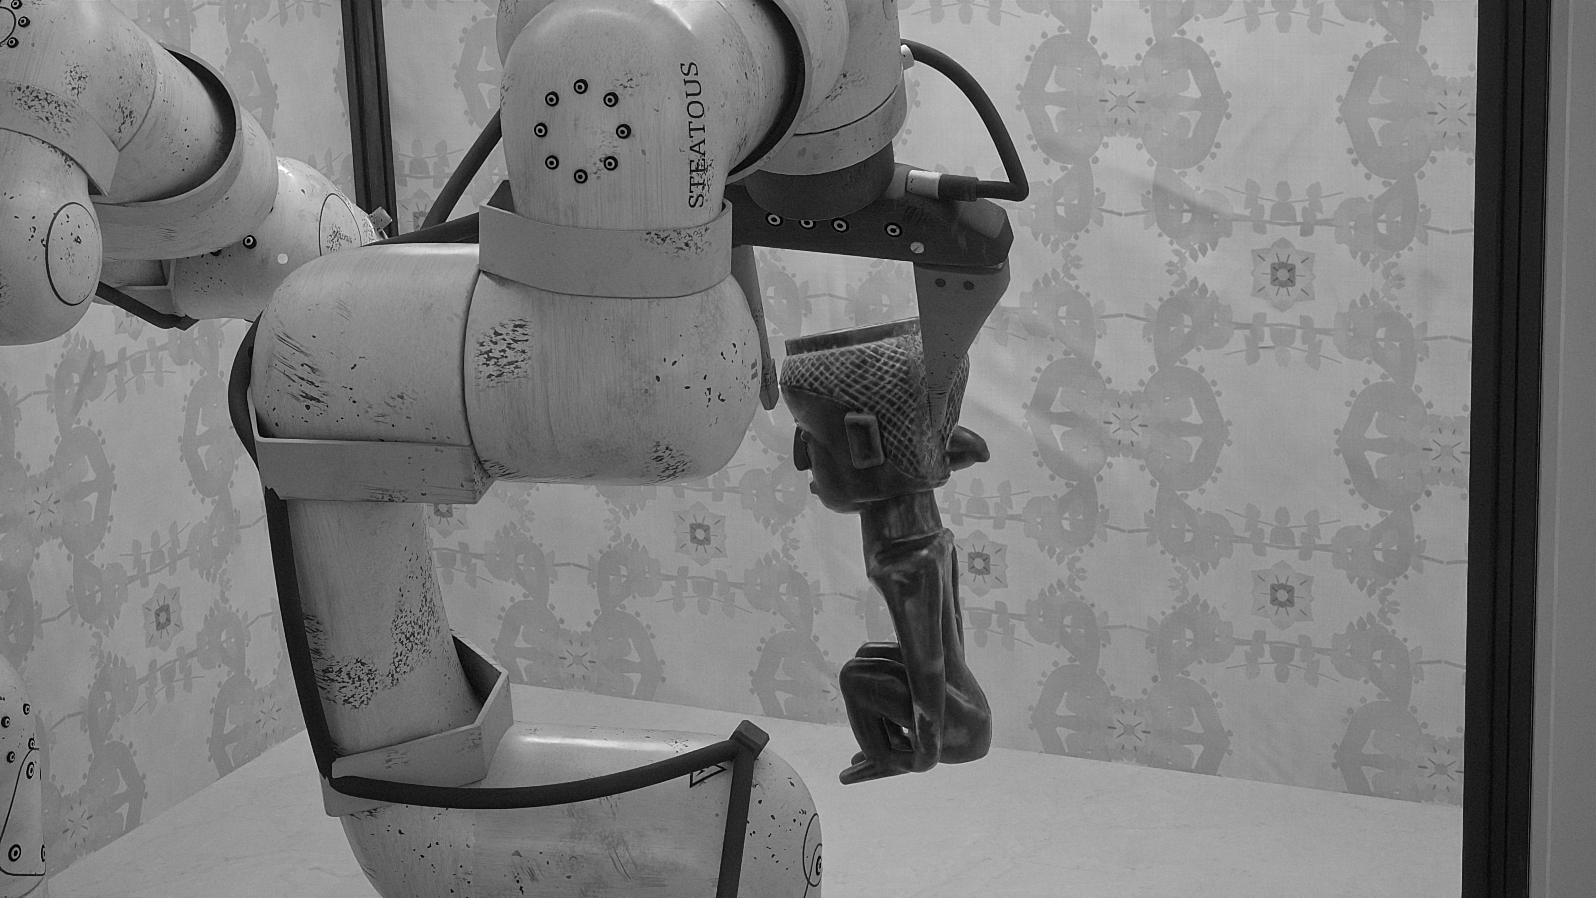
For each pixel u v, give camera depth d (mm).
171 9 1917
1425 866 1821
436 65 2081
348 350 1048
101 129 1358
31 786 1320
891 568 1392
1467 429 1840
